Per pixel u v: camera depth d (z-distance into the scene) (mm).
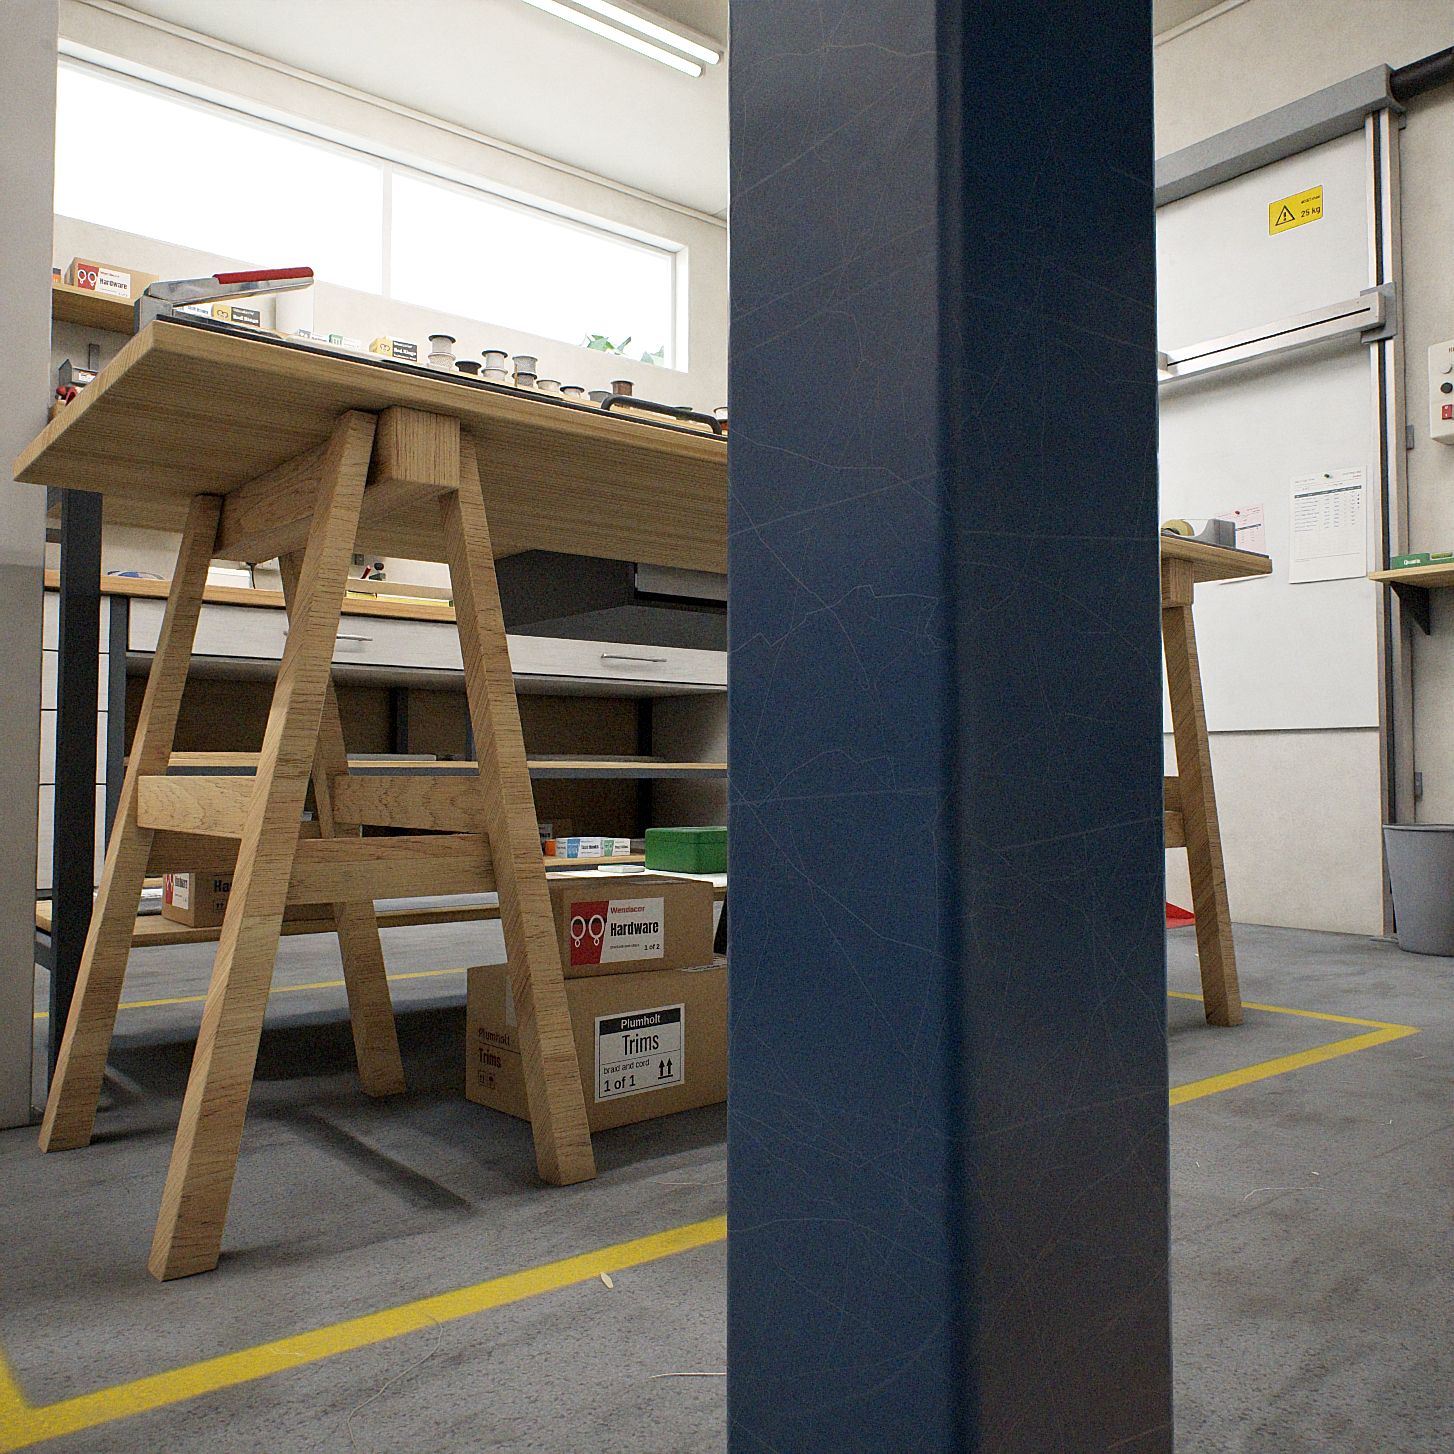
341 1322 970
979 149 136
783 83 155
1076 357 145
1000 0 139
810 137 151
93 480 1478
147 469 1425
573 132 4473
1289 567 3508
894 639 137
